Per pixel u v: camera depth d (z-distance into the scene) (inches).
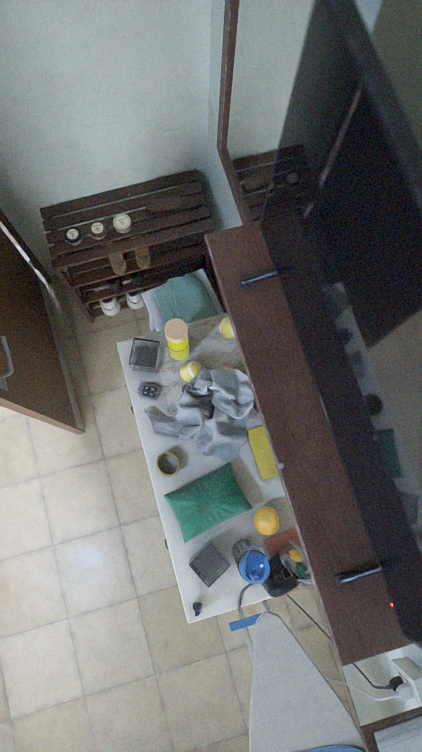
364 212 17.66
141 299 87.44
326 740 45.48
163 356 52.60
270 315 32.90
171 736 75.62
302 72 19.54
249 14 36.31
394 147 14.77
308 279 25.59
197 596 46.91
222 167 61.94
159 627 79.30
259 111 40.04
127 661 78.11
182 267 91.07
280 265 29.94
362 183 17.22
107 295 82.13
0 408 87.88
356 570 29.06
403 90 21.93
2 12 42.60
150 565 81.56
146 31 48.26
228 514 46.18
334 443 30.86
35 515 83.46
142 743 75.40
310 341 28.17
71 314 92.22
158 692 77.06
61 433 86.81
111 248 68.66
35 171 62.88
